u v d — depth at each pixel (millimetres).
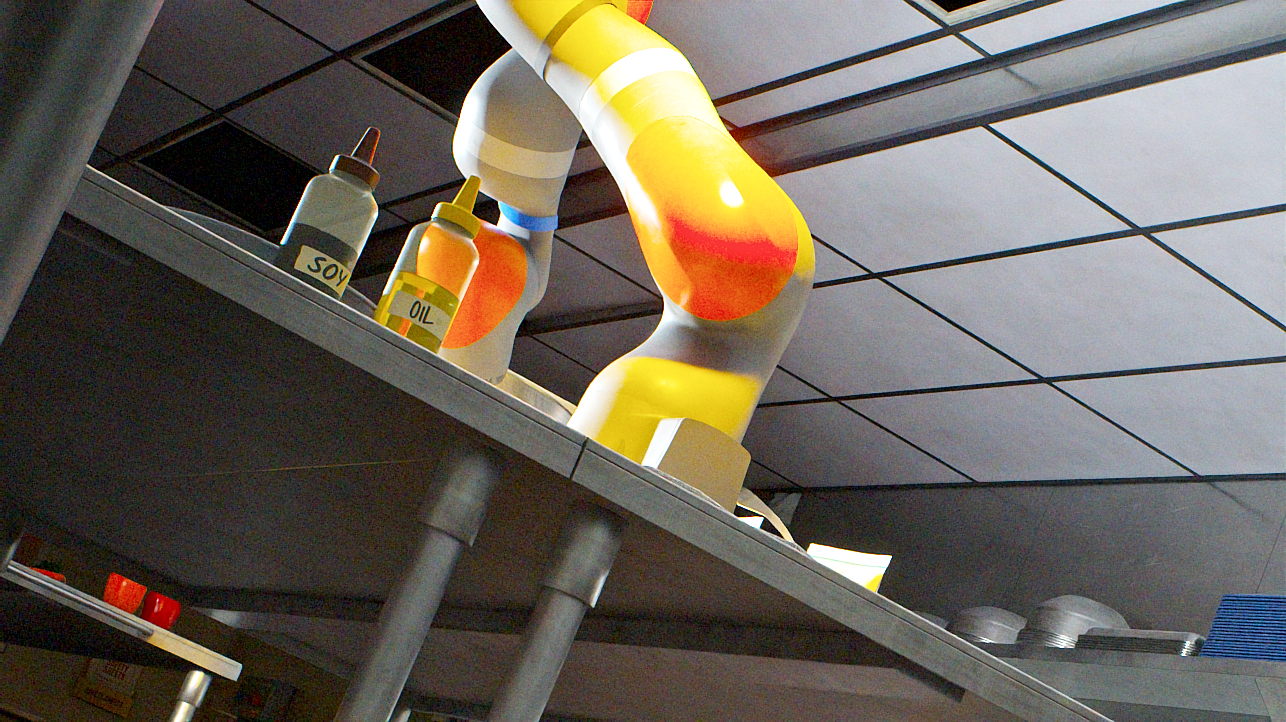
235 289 2010
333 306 2052
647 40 2820
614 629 2936
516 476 2393
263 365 2352
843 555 3194
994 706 2576
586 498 2366
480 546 2845
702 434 2630
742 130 6777
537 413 2148
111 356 2603
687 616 2763
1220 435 7212
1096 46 5408
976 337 7207
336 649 4444
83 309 2426
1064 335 6913
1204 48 5045
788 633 2593
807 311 7586
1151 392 7085
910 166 6172
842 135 6270
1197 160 5506
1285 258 5831
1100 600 7829
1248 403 6865
